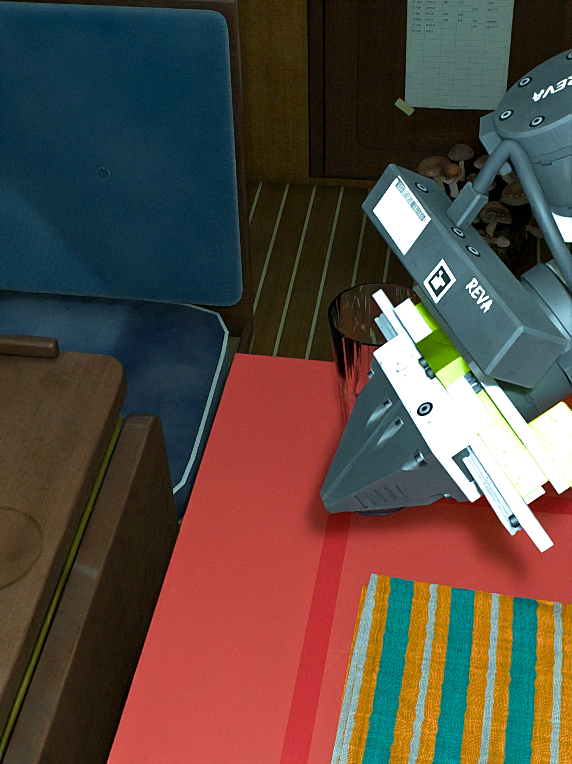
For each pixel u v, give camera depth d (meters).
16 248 1.694
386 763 0.822
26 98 1.536
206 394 1.609
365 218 2.680
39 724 0.926
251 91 2.656
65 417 1.137
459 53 2.525
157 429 1.198
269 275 2.530
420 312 0.635
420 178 0.568
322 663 0.889
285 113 2.678
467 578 0.946
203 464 1.046
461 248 0.516
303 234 2.639
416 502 0.581
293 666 0.888
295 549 0.972
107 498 1.101
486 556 0.962
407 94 2.603
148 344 1.683
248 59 2.607
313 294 2.478
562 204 0.541
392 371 0.602
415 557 0.963
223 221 1.616
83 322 1.723
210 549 0.974
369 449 0.591
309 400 1.104
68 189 1.617
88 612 1.007
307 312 2.434
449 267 0.517
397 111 2.633
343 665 0.888
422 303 0.640
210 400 1.603
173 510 1.282
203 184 1.581
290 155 2.745
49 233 1.669
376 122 2.658
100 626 1.042
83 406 1.148
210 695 0.871
